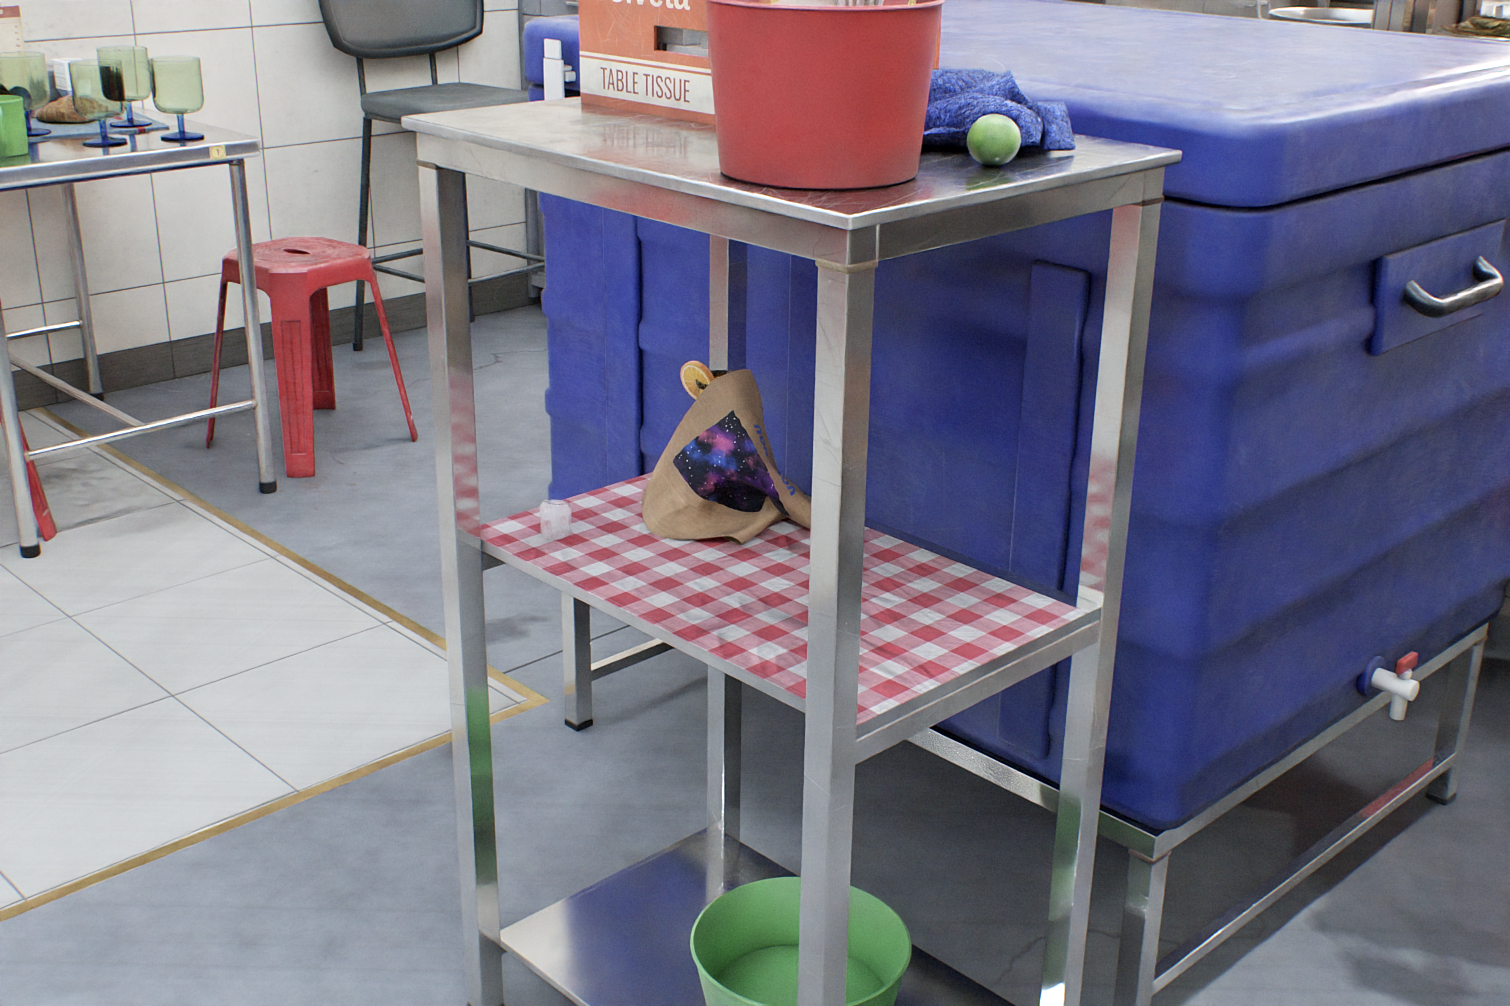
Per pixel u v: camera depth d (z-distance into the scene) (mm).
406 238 4688
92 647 2897
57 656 2864
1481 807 2482
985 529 1907
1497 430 2168
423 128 1609
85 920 2172
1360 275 1778
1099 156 1482
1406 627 2118
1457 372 2027
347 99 4444
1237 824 2429
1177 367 1661
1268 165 1554
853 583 1372
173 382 4293
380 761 2555
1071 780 1747
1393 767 2586
